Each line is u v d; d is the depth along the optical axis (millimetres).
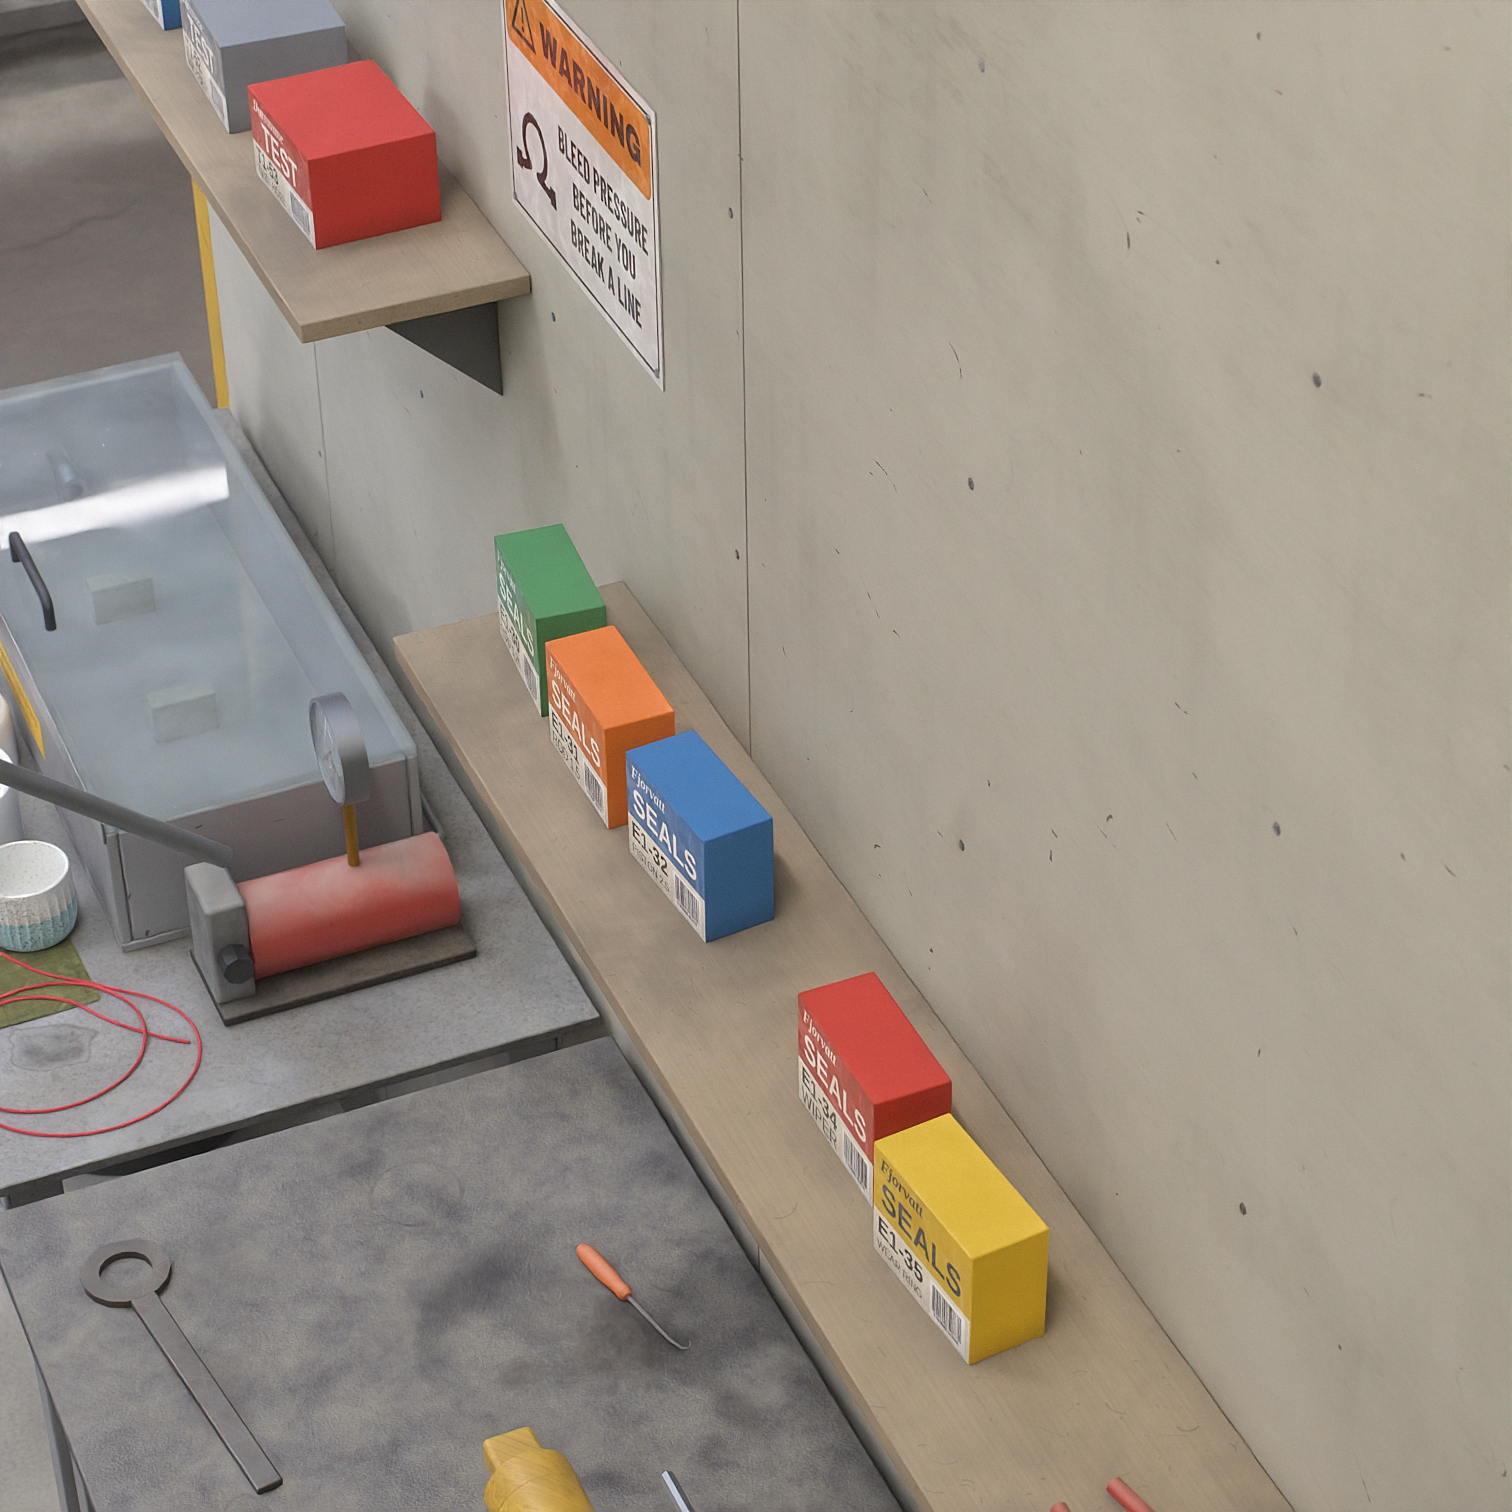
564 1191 3471
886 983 2842
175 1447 3222
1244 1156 2356
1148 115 2120
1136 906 2416
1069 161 2231
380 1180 3485
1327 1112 2228
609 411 3195
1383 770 2054
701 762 2900
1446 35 1806
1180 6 2051
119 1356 3308
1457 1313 2136
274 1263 3399
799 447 2784
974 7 2301
